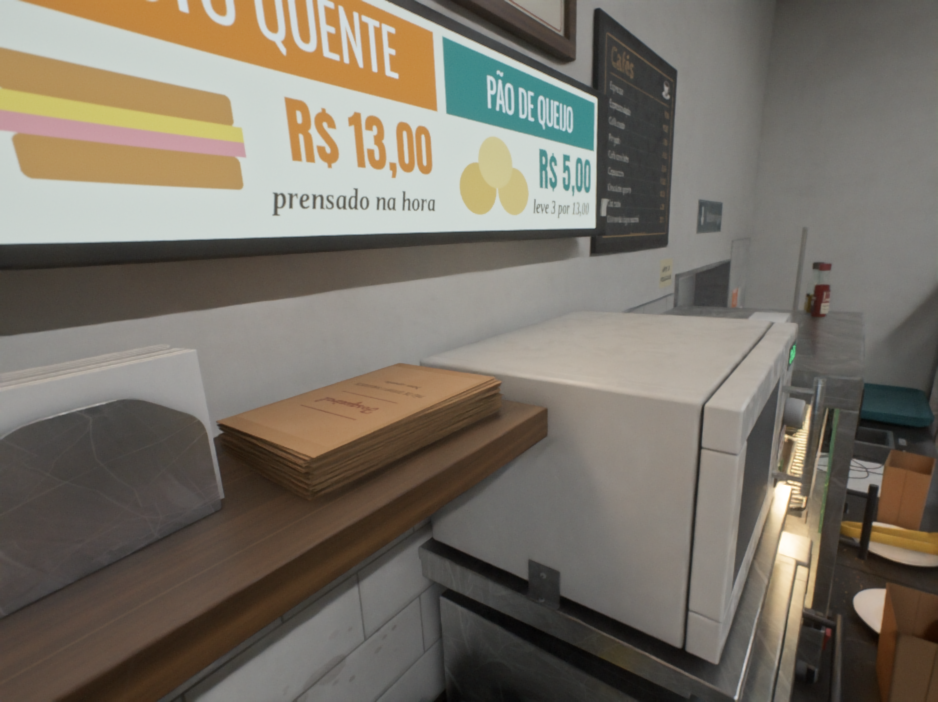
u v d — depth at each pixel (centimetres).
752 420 43.6
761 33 204.9
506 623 63.0
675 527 44.3
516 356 58.9
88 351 36.0
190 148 34.1
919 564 111.8
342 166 44.1
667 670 47.1
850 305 227.1
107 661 20.1
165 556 26.7
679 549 44.5
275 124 38.7
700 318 77.8
